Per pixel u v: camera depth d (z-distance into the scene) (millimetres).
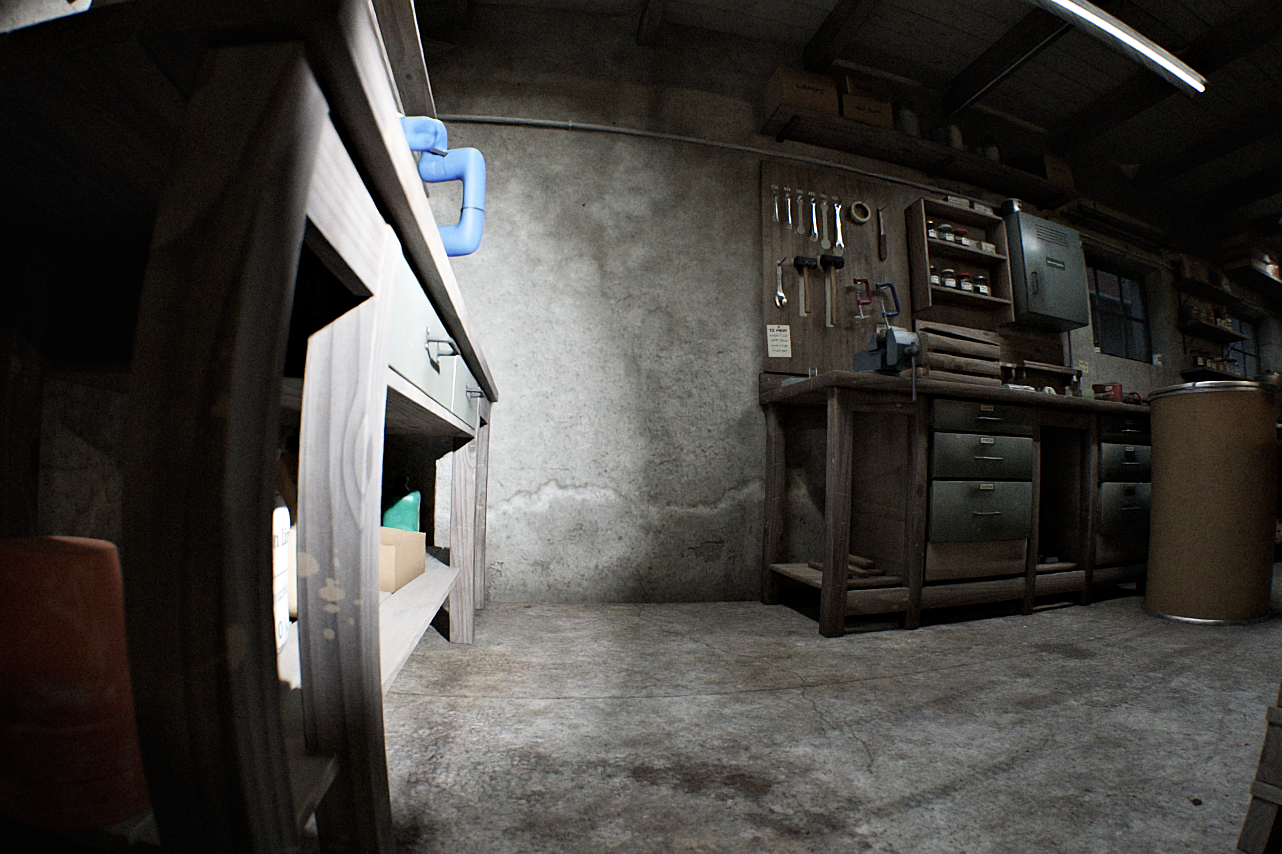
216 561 262
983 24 2287
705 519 2491
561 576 2368
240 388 277
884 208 2714
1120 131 2855
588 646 1764
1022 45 2210
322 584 525
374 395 564
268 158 277
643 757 1030
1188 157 2710
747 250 2596
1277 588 1958
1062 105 2771
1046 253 2675
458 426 1314
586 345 2439
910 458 2028
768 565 2439
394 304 630
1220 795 622
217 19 257
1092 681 1267
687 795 889
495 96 2421
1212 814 582
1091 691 1201
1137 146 2955
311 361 535
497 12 2442
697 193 2568
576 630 1946
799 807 840
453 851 683
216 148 270
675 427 2489
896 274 2701
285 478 959
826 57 2544
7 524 457
